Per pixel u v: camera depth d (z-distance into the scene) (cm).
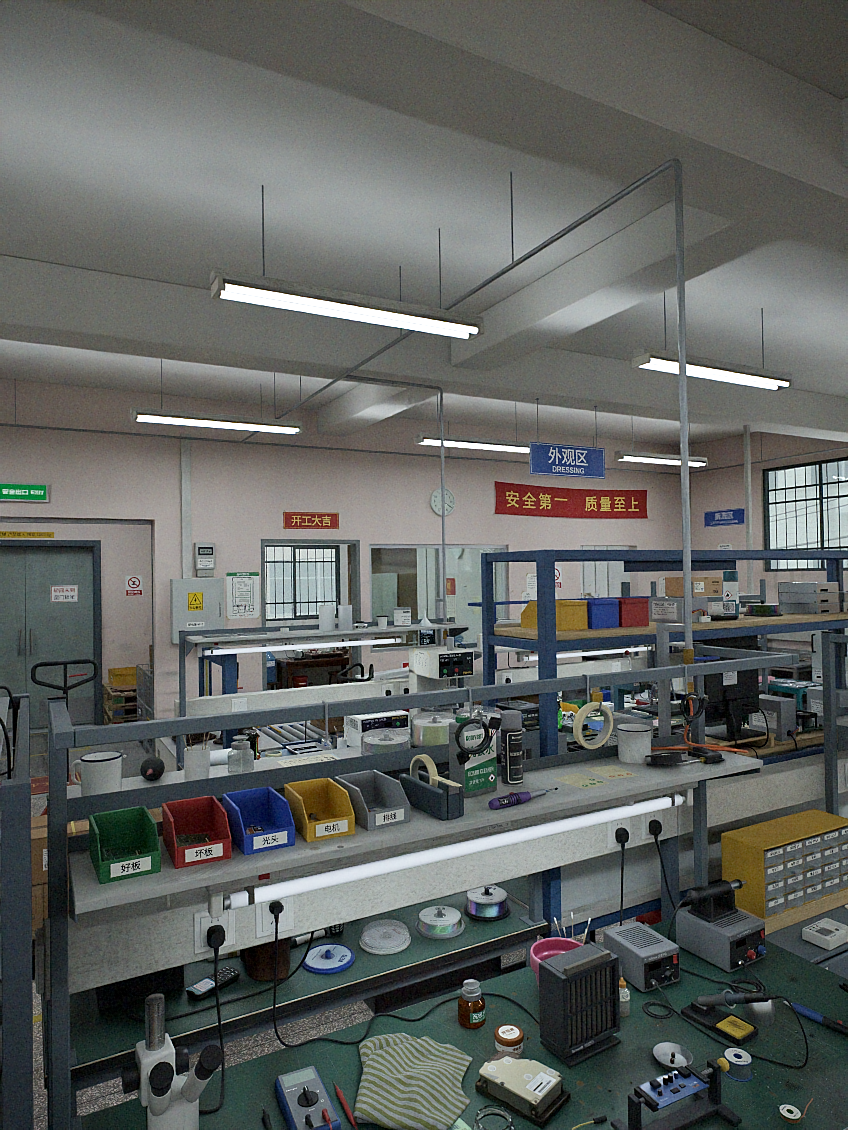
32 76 233.9
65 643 893.2
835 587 295.1
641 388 565.5
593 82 196.8
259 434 679.7
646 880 231.9
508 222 336.4
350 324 449.1
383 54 178.9
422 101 196.9
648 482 916.7
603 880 223.4
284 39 173.4
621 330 489.8
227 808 147.5
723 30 218.8
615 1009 159.7
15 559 869.5
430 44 175.8
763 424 644.6
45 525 872.0
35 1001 309.2
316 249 361.0
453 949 194.9
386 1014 170.7
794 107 238.3
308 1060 155.7
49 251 358.4
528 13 186.7
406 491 752.3
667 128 210.8
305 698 441.0
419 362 471.8
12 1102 107.6
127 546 915.3
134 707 811.1
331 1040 161.7
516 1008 173.0
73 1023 165.1
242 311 417.1
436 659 431.2
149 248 356.9
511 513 813.8
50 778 136.0
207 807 149.2
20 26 212.7
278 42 174.3
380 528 737.3
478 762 171.6
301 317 434.0
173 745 451.5
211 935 151.6
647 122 207.8
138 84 238.5
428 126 263.3
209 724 119.7
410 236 348.7
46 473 594.4
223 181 297.7
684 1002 174.3
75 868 132.3
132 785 170.8
